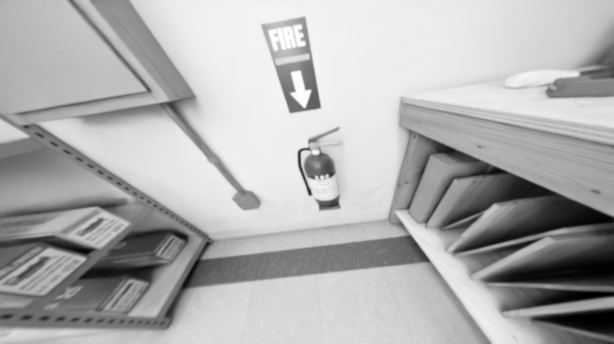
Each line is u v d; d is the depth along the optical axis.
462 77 0.446
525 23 0.372
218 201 0.763
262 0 0.321
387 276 0.700
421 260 0.736
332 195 0.599
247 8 0.327
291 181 0.698
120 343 0.631
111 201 0.714
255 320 0.633
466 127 0.291
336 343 0.547
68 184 0.628
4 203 0.680
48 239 0.444
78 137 0.496
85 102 0.340
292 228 0.971
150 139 0.517
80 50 0.273
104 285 0.639
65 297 0.619
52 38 0.261
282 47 0.374
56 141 0.487
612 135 0.150
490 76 0.449
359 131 0.545
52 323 0.408
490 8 0.351
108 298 0.604
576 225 0.491
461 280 0.526
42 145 0.461
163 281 0.743
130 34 0.295
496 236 0.514
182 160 0.582
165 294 0.691
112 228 0.544
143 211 0.669
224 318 0.653
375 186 0.759
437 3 0.340
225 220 0.884
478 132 0.273
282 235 0.970
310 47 0.377
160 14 0.325
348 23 0.353
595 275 0.401
